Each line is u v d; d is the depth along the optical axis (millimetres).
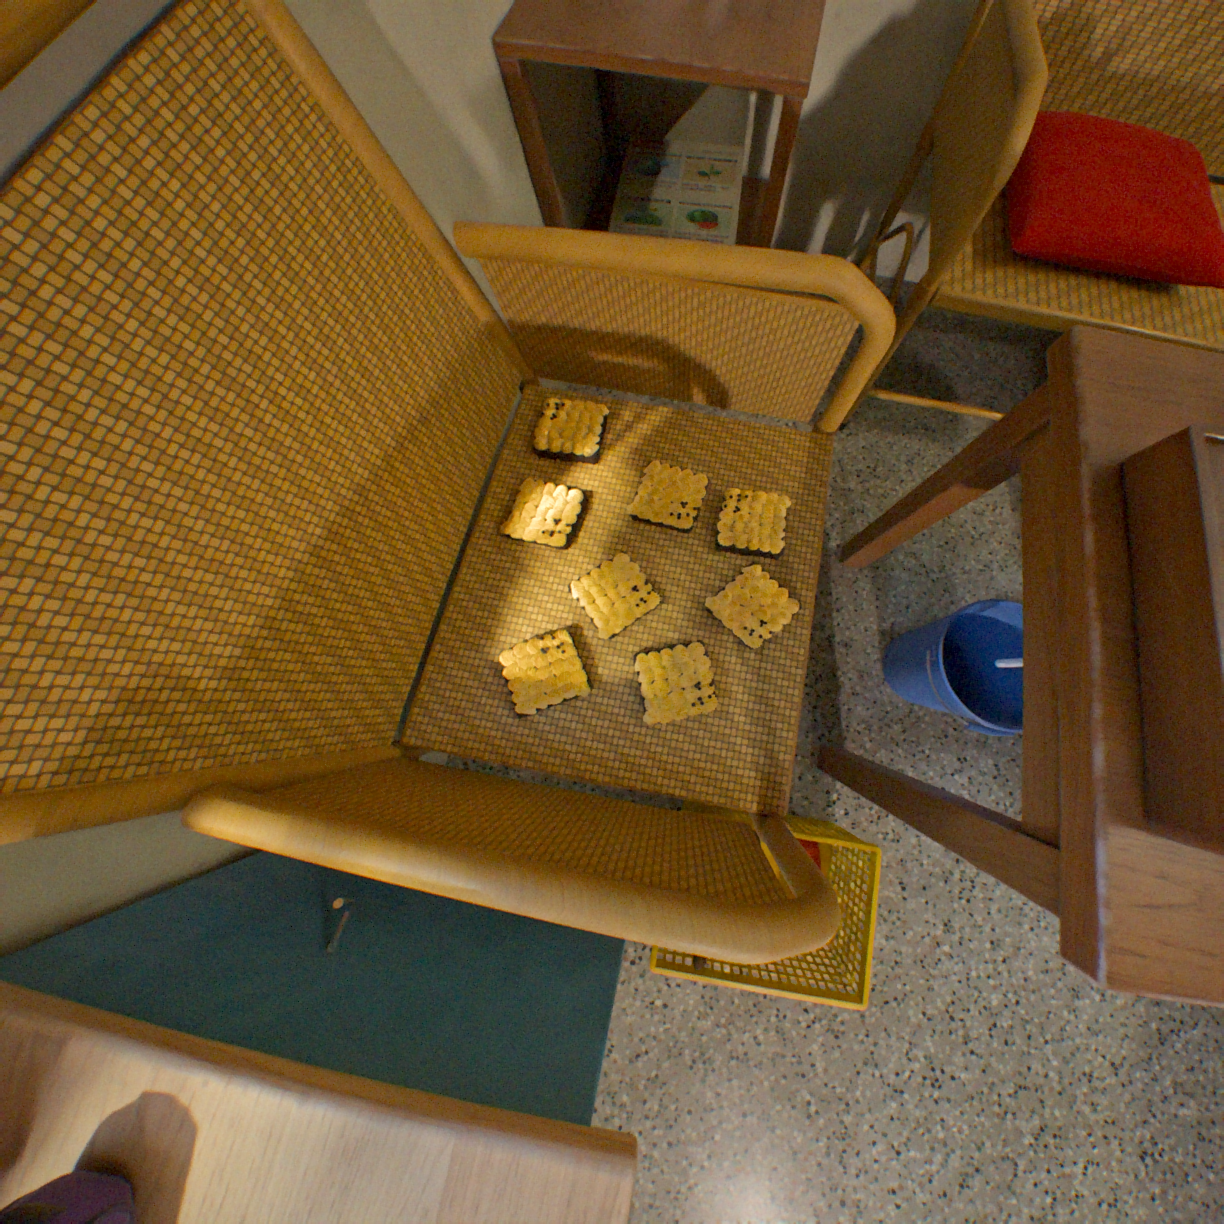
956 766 840
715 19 538
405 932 356
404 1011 279
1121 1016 738
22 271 189
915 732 855
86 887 299
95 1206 174
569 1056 270
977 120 576
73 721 229
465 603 501
